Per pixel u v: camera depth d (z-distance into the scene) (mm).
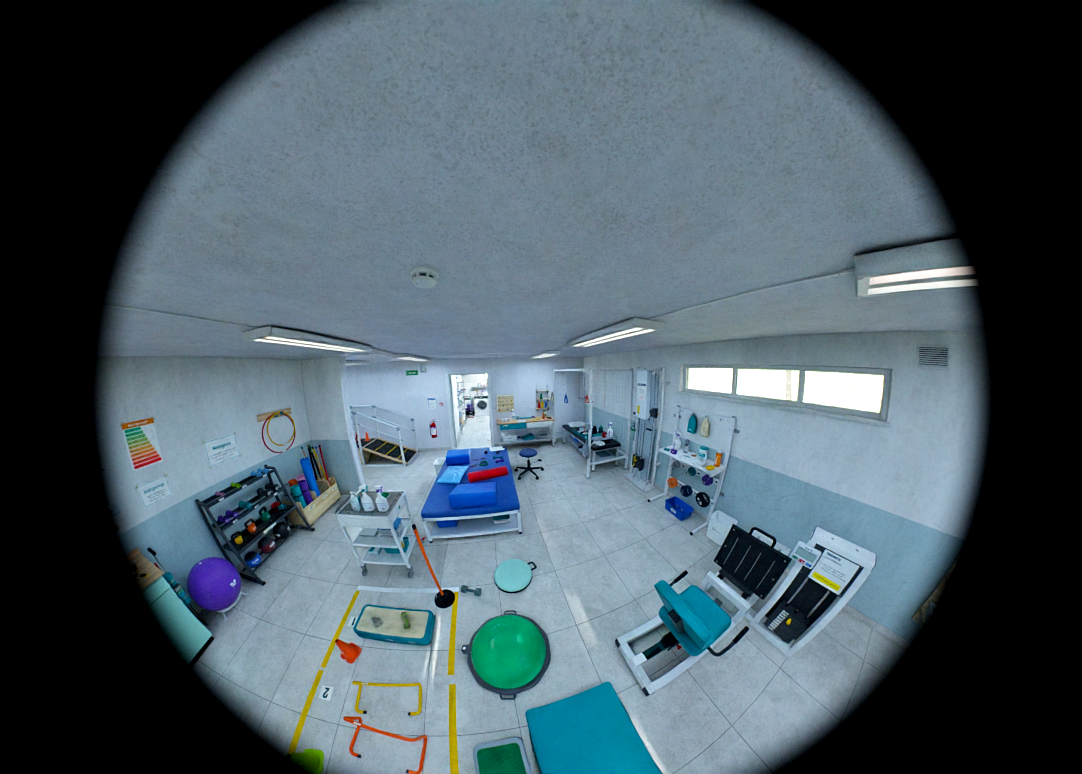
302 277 379
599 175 248
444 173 224
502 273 659
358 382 4010
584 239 460
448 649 771
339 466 2367
